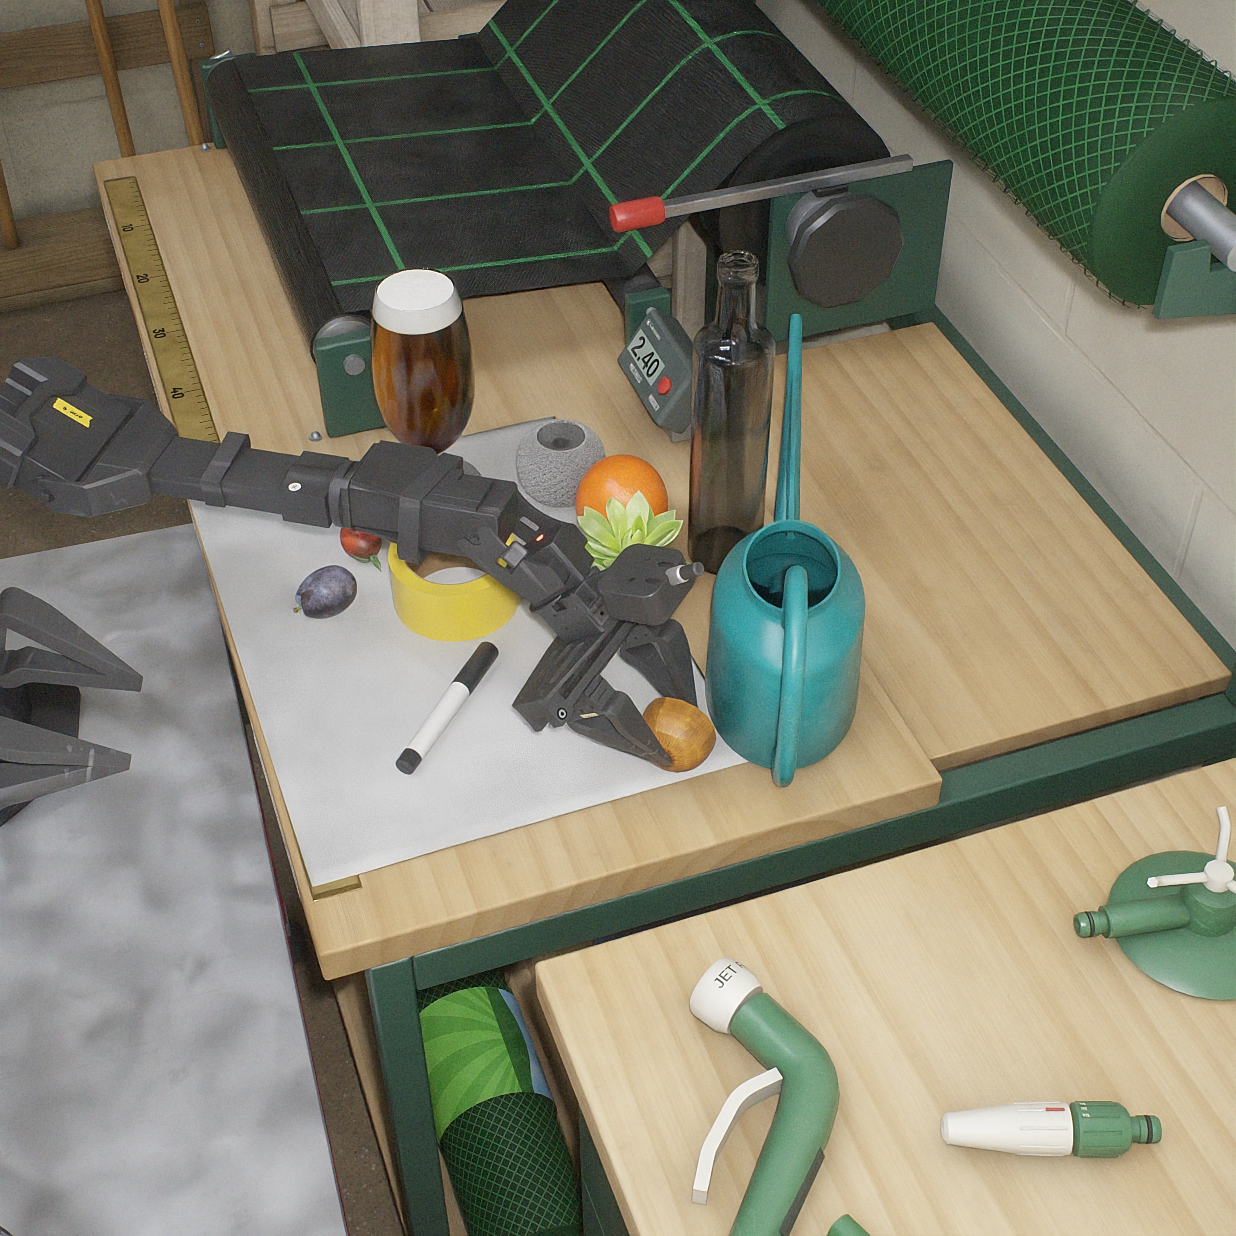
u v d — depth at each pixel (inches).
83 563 67.70
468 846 49.16
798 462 55.72
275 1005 53.37
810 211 61.80
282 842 92.96
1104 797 49.31
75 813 58.80
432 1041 71.22
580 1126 49.62
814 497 60.64
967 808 52.23
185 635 64.85
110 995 53.65
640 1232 40.19
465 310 67.99
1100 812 48.91
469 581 53.98
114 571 67.37
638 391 61.54
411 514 46.72
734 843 49.48
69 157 134.95
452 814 49.86
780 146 61.94
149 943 55.02
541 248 64.36
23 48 126.22
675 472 60.89
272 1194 48.95
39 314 128.09
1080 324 62.54
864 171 61.67
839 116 62.00
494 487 47.34
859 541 58.99
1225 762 50.22
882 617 56.37
